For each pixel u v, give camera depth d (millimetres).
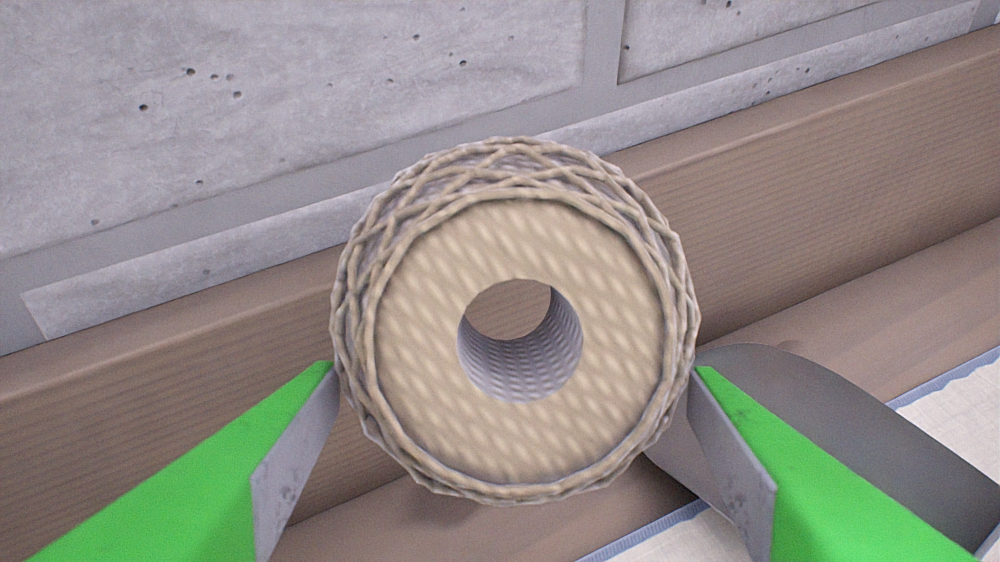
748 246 359
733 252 357
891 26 346
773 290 394
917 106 351
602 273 154
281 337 265
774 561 124
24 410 237
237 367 264
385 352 155
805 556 111
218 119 232
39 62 202
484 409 158
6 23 193
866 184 372
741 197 334
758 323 407
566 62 277
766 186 337
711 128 317
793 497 119
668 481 346
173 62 216
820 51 334
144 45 210
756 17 303
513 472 158
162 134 227
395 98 255
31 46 199
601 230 154
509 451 157
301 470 151
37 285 240
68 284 243
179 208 245
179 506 114
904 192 393
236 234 259
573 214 154
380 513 337
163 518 110
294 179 257
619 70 291
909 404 371
